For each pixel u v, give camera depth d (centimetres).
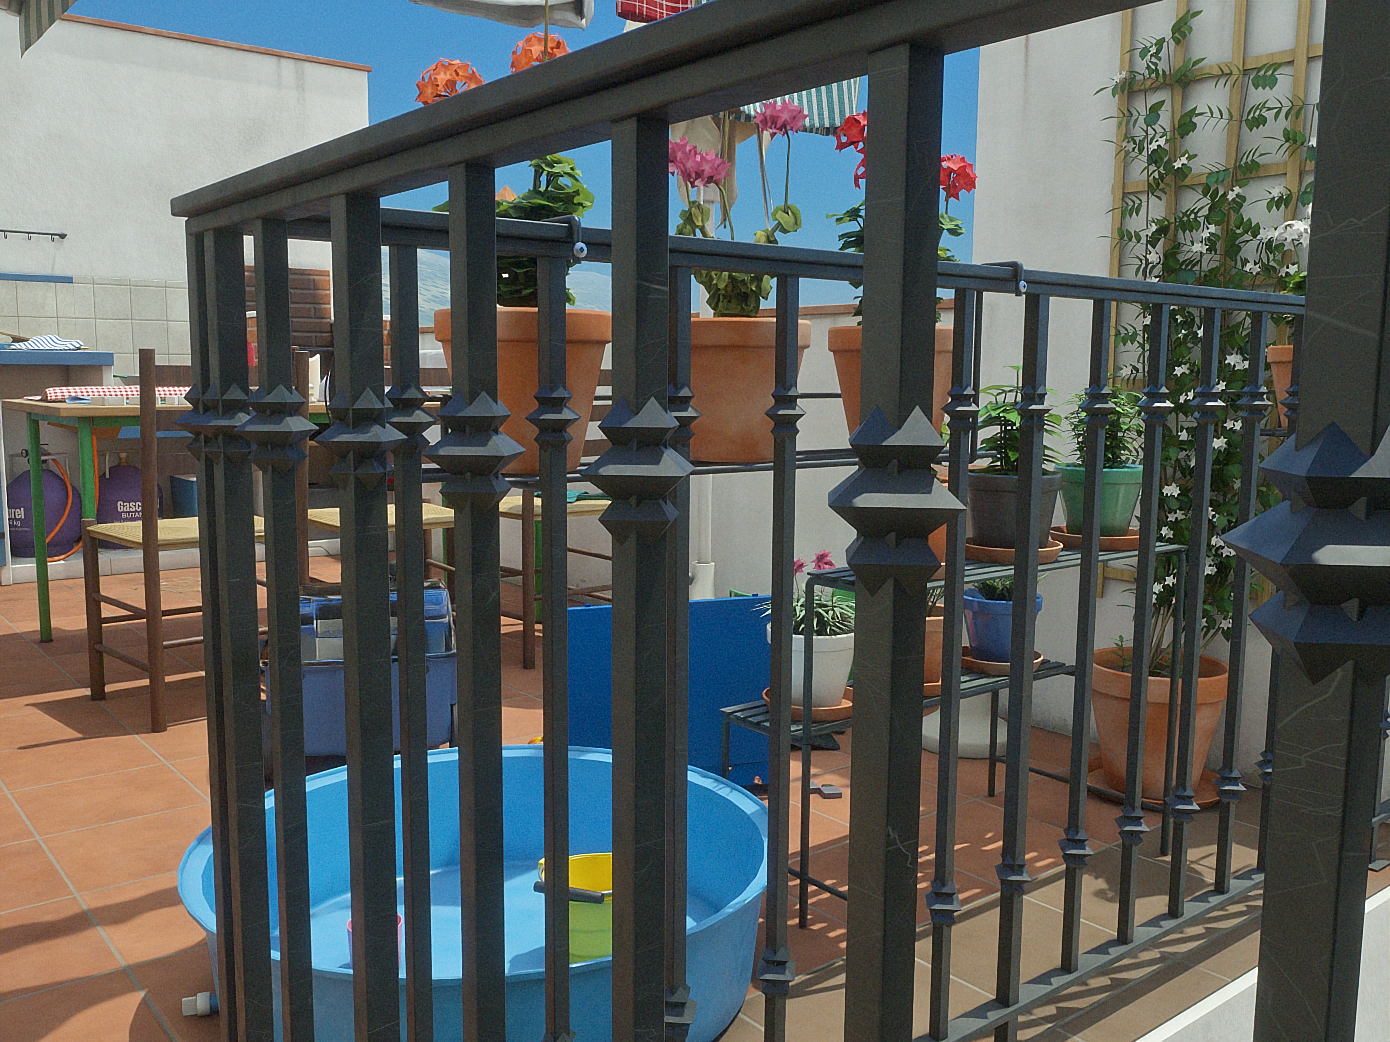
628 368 43.9
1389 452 24.3
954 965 172.2
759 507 362.0
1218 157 244.9
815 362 339.0
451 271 53.8
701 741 234.8
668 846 109.2
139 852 210.1
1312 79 229.6
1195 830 224.2
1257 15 236.7
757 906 159.3
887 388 34.2
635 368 43.7
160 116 539.0
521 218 108.5
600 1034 136.3
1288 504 26.2
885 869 35.7
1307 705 25.6
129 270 537.6
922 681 35.8
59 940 177.6
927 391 34.7
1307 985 26.1
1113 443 202.0
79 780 246.6
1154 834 222.1
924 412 34.7
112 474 514.4
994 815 231.0
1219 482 242.3
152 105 536.5
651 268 43.6
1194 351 251.8
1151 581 154.5
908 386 34.1
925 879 201.5
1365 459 24.3
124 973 168.1
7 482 516.2
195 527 301.7
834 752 268.7
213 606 84.6
